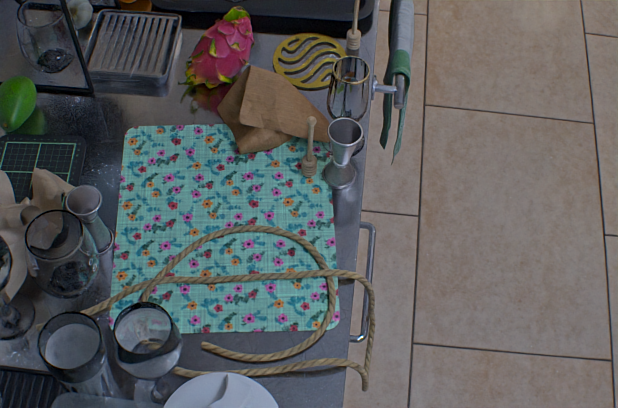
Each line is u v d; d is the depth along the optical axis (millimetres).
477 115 2490
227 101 1290
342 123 1196
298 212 1220
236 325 1128
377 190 2347
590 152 2429
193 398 867
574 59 2617
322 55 1378
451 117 2484
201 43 1300
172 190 1236
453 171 2384
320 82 1343
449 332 2129
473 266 2228
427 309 2162
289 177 1251
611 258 2247
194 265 1173
